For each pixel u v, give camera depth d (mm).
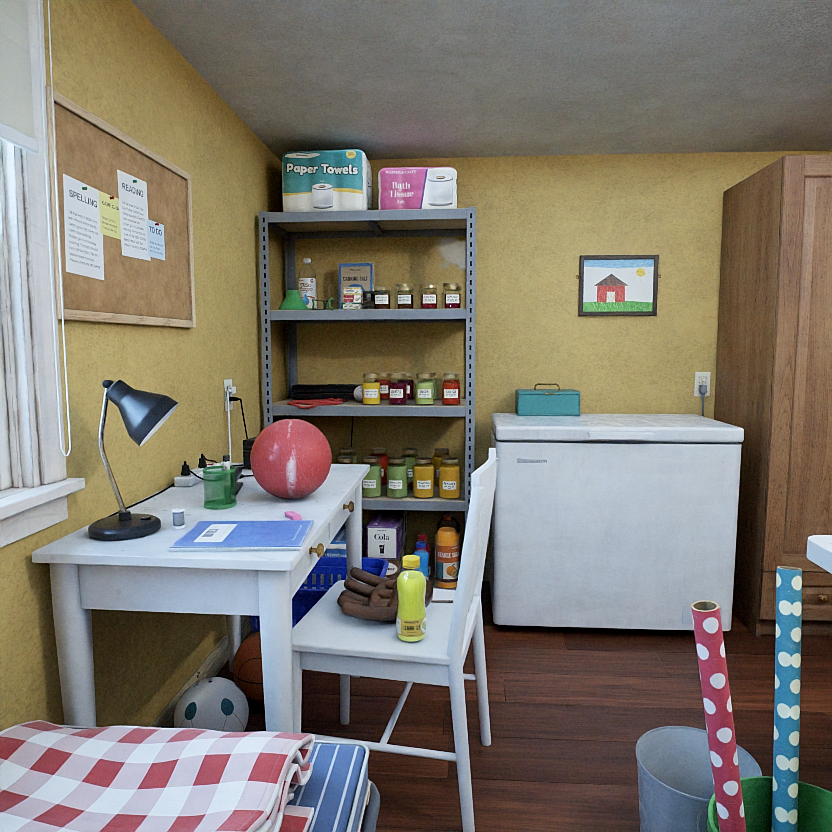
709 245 2910
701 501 2428
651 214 2917
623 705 2040
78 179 1414
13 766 959
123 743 1026
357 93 2246
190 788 905
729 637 2511
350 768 1089
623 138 2696
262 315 2674
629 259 2939
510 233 2978
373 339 3082
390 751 1501
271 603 1254
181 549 1267
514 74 2094
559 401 2793
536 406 2803
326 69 2057
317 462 1636
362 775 1078
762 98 2266
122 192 1597
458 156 2946
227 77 2111
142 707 1740
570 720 1961
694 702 2052
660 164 2891
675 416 2780
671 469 2425
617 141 2734
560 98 2286
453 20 1757
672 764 1457
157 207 1784
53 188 1316
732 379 2764
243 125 2506
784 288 2349
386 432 3125
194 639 2081
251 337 2627
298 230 2999
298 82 2154
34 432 1297
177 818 859
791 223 2323
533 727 1926
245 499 1703
